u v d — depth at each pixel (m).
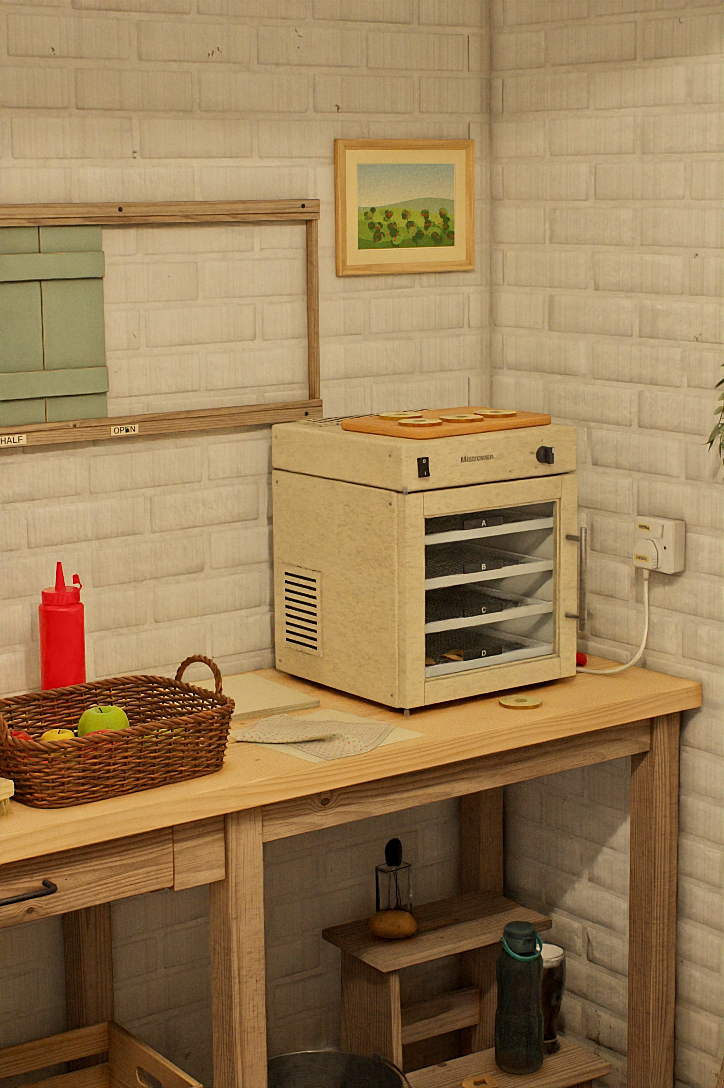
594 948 3.685
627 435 3.466
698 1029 3.493
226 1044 2.952
